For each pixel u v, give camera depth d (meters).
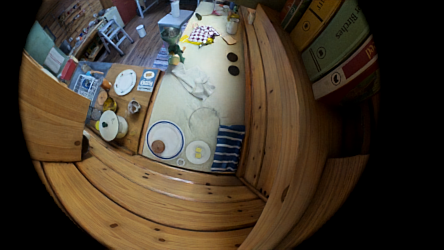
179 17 1.068
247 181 0.356
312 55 0.053
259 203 0.174
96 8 1.233
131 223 0.053
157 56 1.839
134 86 0.635
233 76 0.716
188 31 0.885
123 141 0.494
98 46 1.744
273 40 0.085
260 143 0.389
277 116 0.326
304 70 0.062
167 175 0.367
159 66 1.753
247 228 0.075
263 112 0.437
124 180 0.202
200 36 0.803
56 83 0.079
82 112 0.181
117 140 0.490
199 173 0.482
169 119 0.589
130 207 0.101
